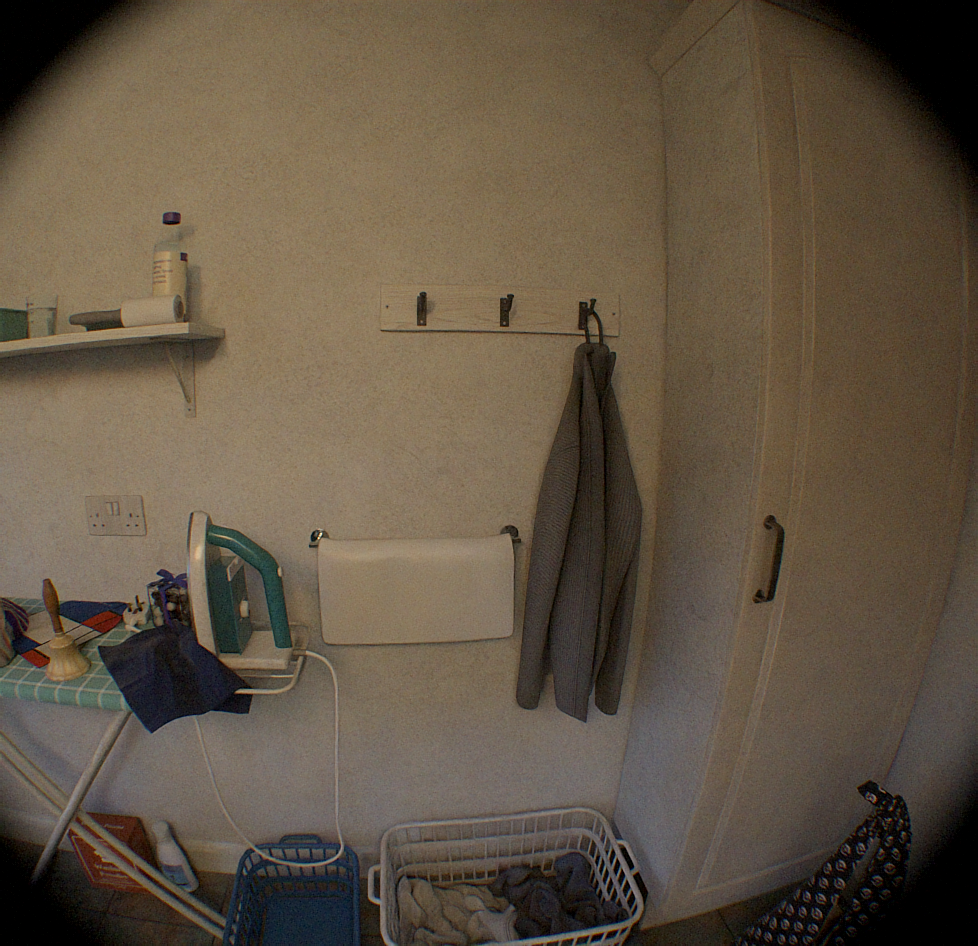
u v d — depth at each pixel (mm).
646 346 1117
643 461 1168
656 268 1085
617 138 1016
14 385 952
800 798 992
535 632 1095
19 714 1100
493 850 1334
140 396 1003
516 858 1301
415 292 1022
